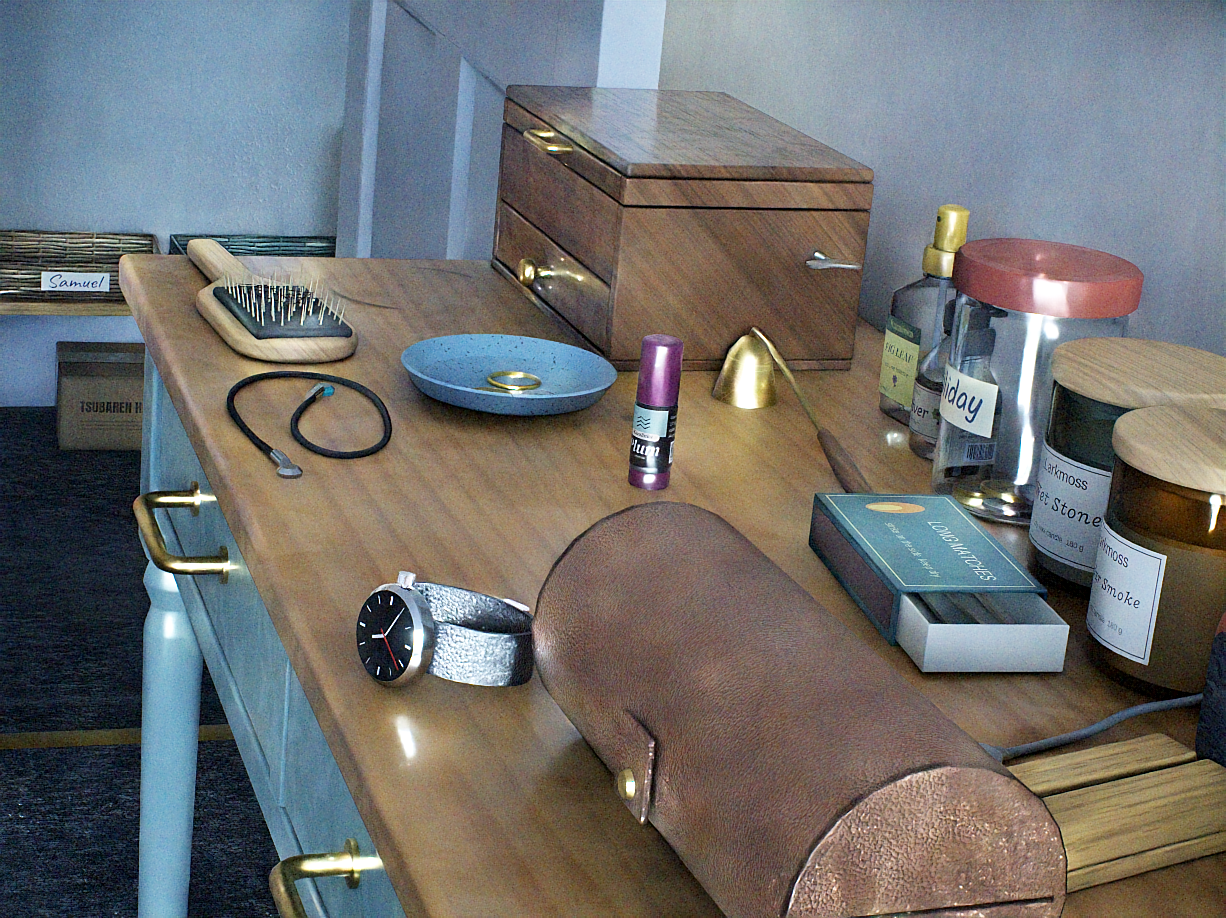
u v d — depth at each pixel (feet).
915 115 4.741
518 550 3.360
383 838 2.586
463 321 4.465
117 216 11.721
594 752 2.764
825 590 3.322
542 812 2.610
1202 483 2.951
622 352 4.234
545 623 2.713
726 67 5.707
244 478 3.538
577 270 4.379
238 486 3.506
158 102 11.604
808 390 4.243
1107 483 3.311
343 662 2.940
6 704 8.615
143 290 4.469
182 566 3.914
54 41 11.373
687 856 2.374
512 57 5.656
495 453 3.753
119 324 11.820
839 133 5.089
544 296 4.559
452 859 2.490
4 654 9.021
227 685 3.921
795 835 2.158
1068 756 2.662
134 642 9.236
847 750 2.197
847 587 3.320
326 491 3.517
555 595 2.704
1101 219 4.065
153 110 11.610
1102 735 2.942
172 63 11.565
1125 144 3.989
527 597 3.197
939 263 4.022
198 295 4.340
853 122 5.021
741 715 2.317
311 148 11.893
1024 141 4.319
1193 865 2.632
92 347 11.597
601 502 3.582
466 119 6.220
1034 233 4.287
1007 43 4.377
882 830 2.146
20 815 7.838
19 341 11.703
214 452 3.656
